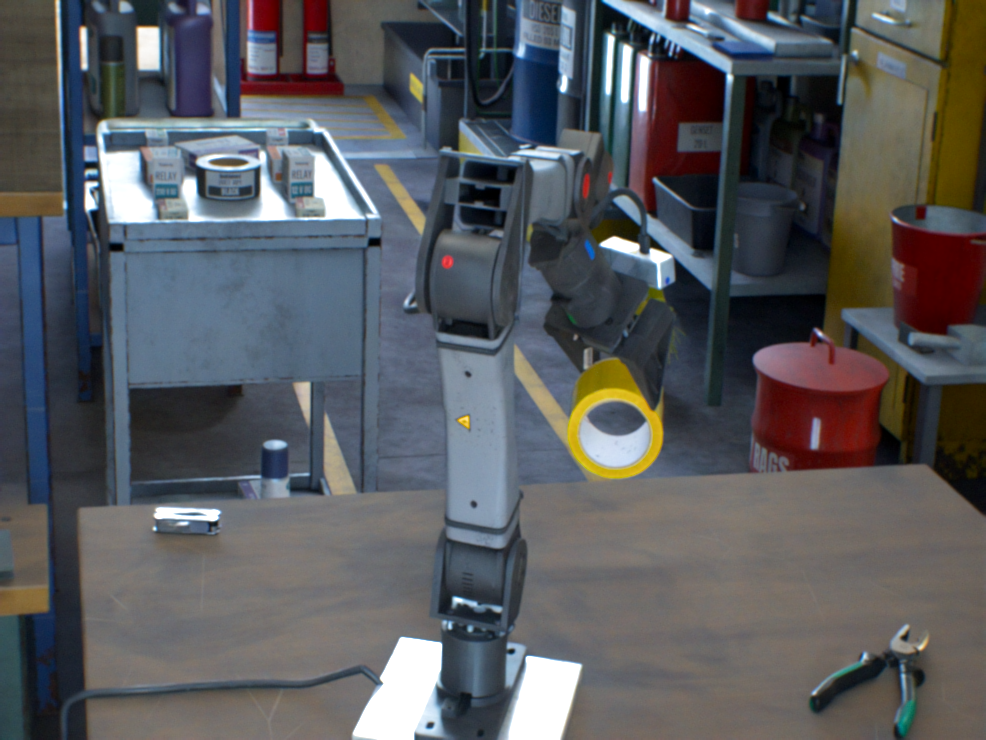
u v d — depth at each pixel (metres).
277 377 3.123
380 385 5.056
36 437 3.215
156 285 3.028
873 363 4.045
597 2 5.966
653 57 5.501
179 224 2.978
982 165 4.261
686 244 5.273
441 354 1.580
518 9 7.019
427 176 7.260
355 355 3.143
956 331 4.019
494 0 7.718
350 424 4.778
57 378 4.992
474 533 1.661
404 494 2.204
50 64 3.004
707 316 5.760
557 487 2.244
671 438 4.790
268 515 2.130
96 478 4.382
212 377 3.097
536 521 2.149
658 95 5.485
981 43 4.252
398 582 1.986
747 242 4.980
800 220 5.442
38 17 2.978
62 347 5.223
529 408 4.945
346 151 7.589
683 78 5.489
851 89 4.731
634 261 1.909
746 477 2.301
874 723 1.755
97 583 1.951
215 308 3.063
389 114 8.288
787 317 5.788
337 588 1.966
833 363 3.982
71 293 5.683
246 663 1.807
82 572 1.975
